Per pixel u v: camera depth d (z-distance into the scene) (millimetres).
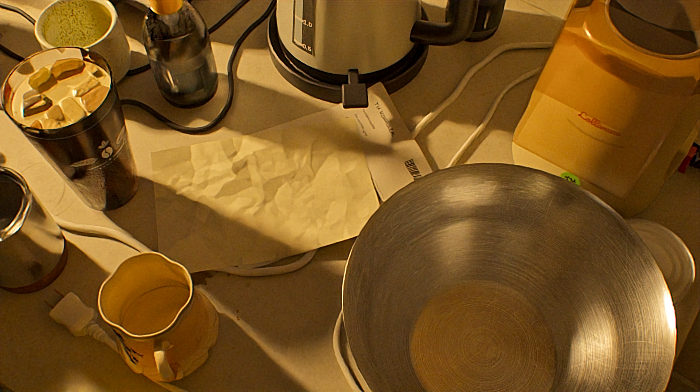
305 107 729
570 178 611
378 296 566
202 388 571
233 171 683
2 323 599
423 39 704
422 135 711
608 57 507
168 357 537
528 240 599
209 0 811
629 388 501
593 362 553
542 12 808
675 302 574
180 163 688
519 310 608
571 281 586
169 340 515
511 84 742
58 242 601
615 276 551
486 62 758
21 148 697
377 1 644
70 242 641
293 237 642
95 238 644
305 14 665
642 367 501
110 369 579
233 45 774
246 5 808
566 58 552
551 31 792
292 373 579
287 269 622
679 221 661
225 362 583
